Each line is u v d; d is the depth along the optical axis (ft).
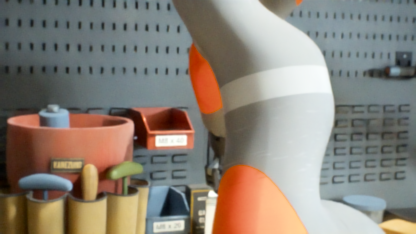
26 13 4.792
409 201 6.397
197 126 5.425
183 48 5.301
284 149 2.496
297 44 2.648
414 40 6.206
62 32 4.909
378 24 6.024
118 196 4.052
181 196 5.115
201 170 5.483
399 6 6.095
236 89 2.640
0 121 4.803
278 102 2.555
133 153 5.232
